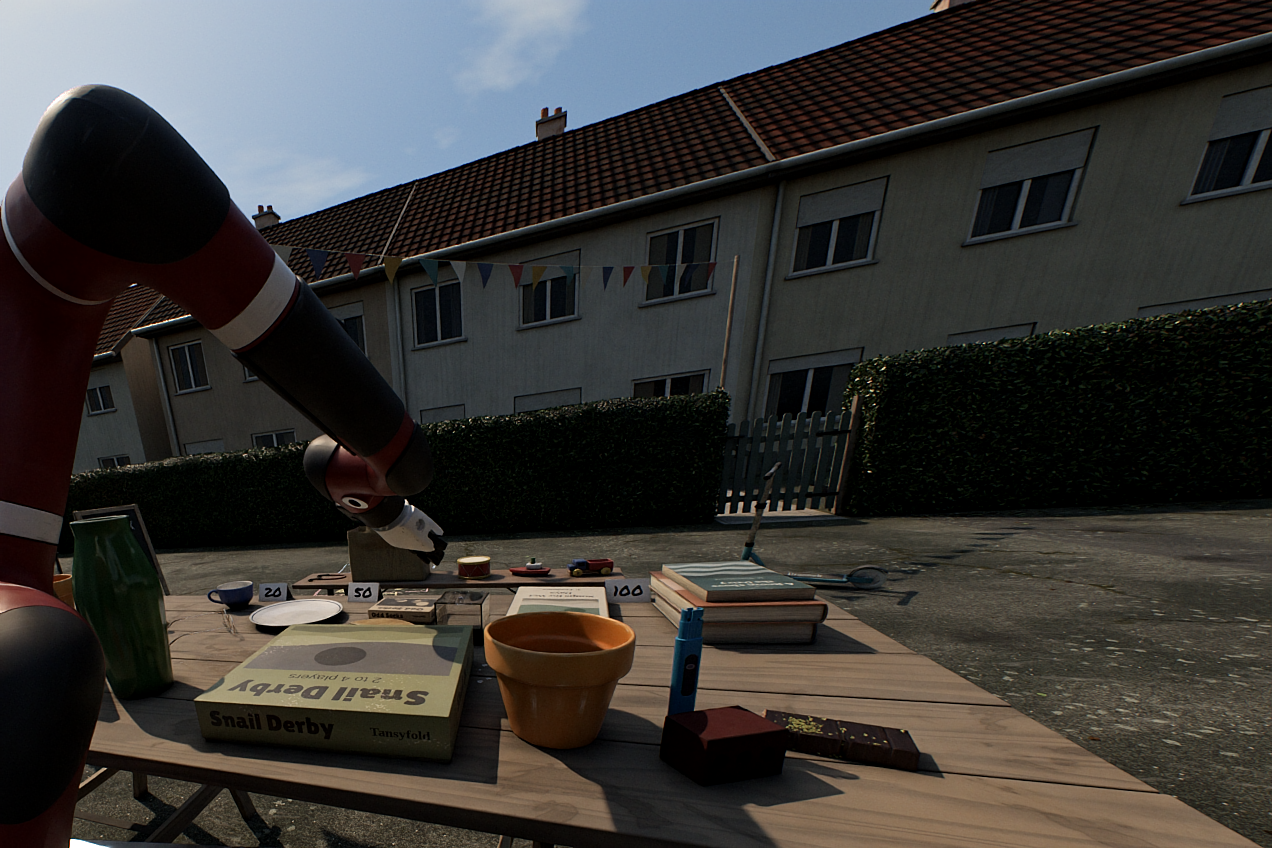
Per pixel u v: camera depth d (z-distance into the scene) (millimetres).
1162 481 4253
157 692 777
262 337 440
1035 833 368
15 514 455
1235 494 4171
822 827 393
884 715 530
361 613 1098
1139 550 3151
